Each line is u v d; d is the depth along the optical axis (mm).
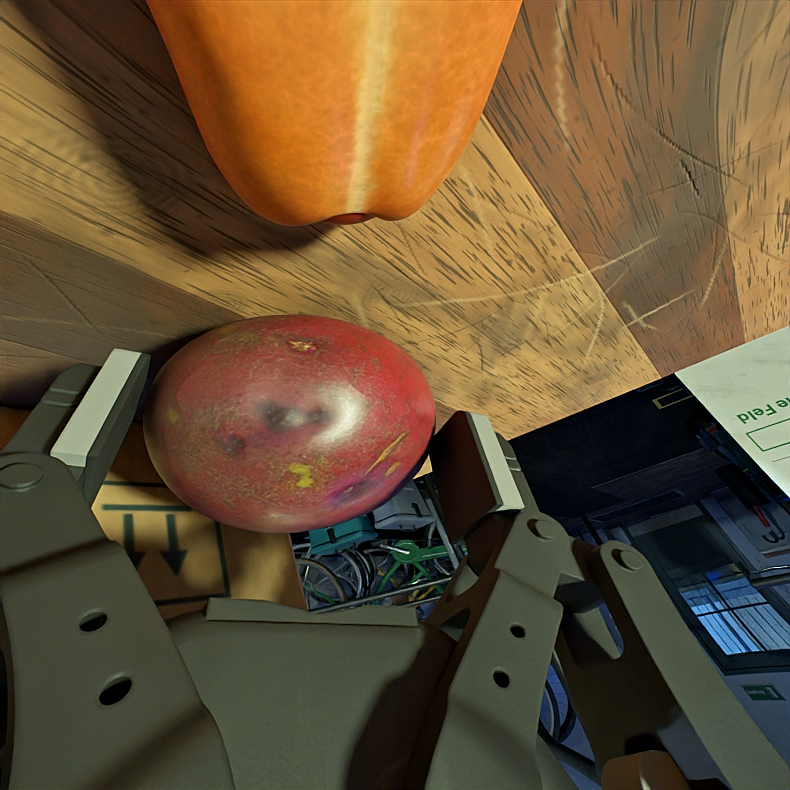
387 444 121
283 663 70
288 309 150
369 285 149
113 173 101
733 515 6112
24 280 118
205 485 113
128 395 100
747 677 6057
